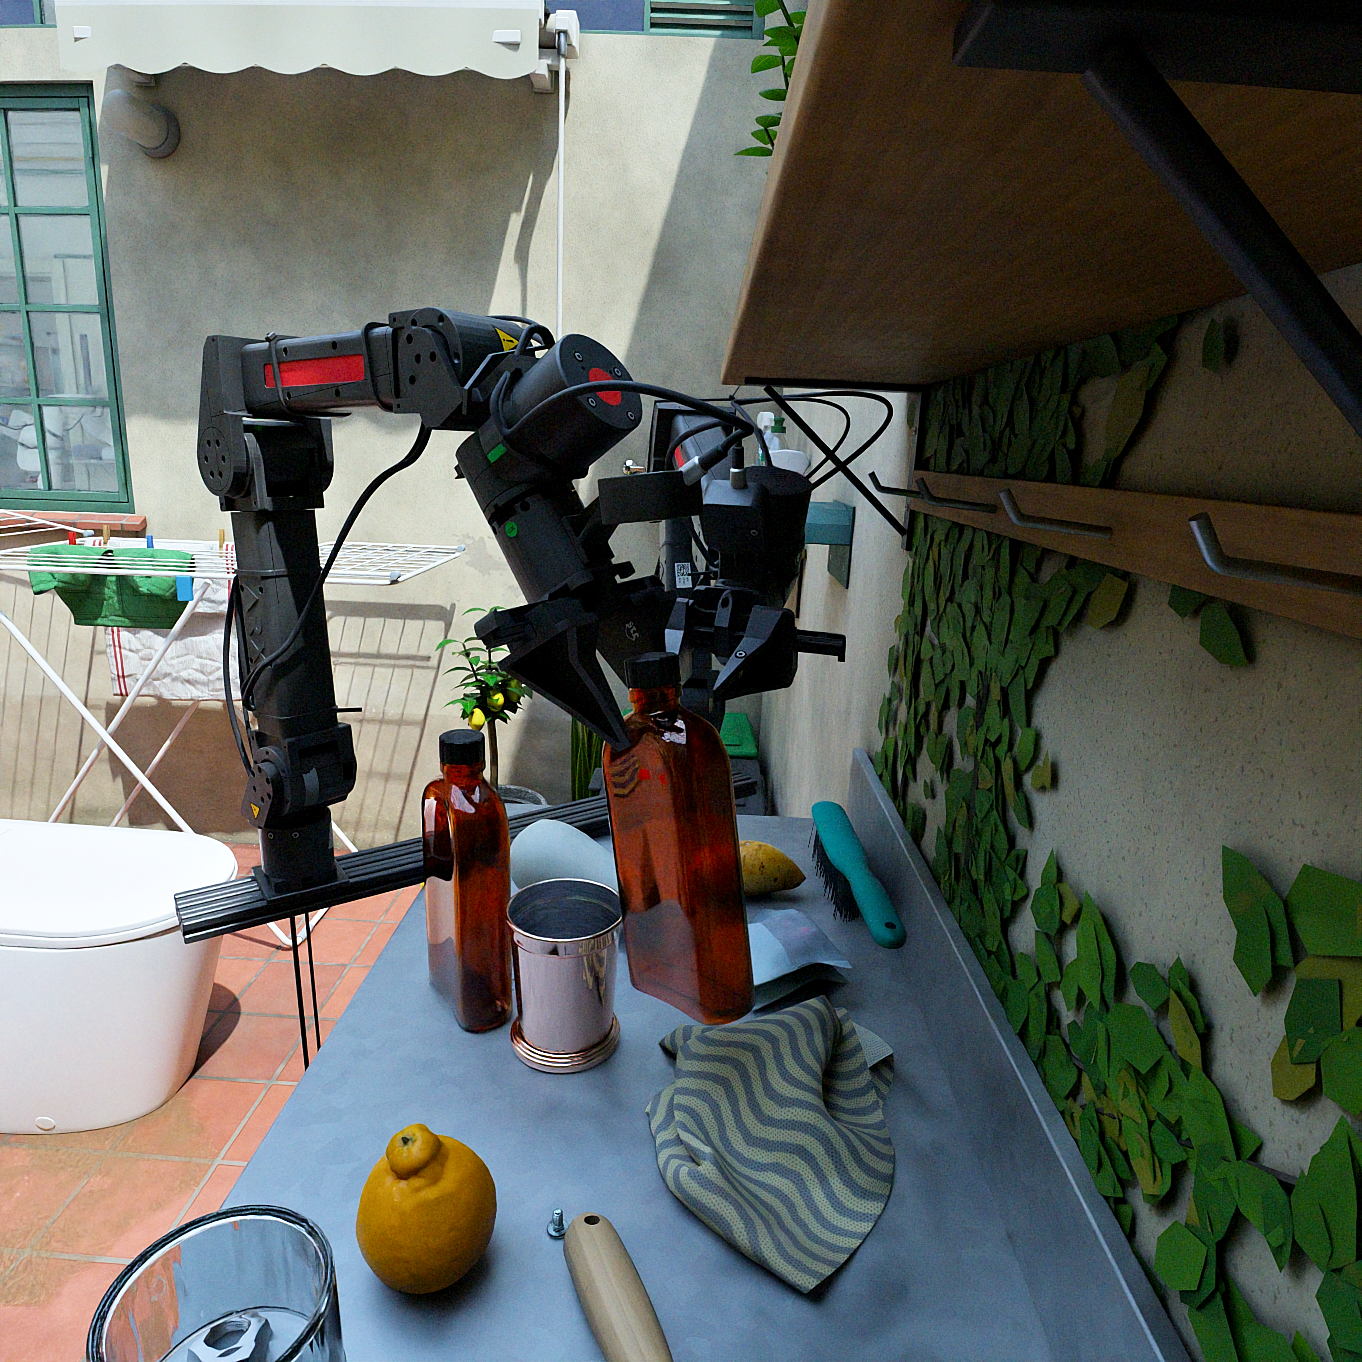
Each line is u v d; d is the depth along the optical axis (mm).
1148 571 358
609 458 2303
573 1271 416
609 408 462
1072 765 457
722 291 2188
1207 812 334
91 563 2014
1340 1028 252
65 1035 1399
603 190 2132
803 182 211
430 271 2190
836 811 883
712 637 622
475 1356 390
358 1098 544
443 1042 600
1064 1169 401
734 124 2086
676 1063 570
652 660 481
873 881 713
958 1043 564
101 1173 1419
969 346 495
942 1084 580
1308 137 163
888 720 865
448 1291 420
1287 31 113
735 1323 411
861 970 708
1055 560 491
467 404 477
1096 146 176
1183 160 123
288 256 2187
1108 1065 390
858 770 943
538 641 460
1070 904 441
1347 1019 250
